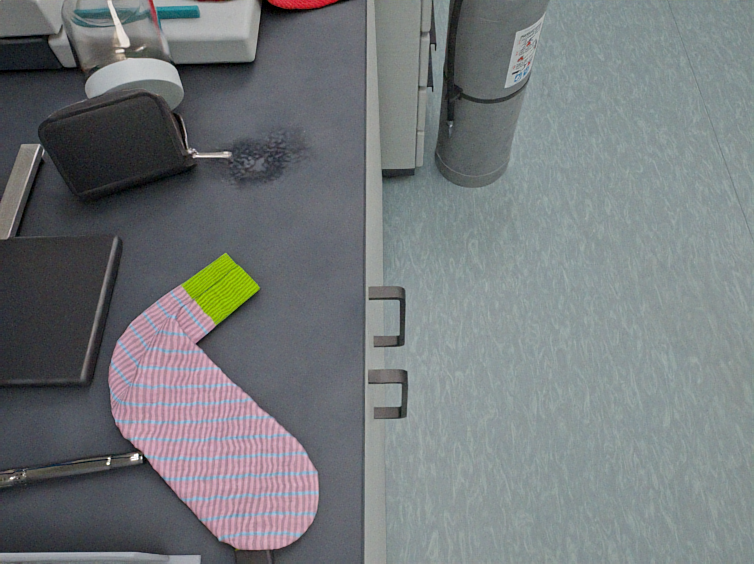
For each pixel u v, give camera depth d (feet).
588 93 5.790
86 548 1.294
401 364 4.544
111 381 1.456
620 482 4.089
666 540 3.910
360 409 1.419
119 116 1.553
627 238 5.004
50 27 1.819
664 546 3.893
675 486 4.066
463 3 3.755
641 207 5.147
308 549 1.279
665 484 4.074
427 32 3.898
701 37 6.103
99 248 1.597
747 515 3.965
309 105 1.887
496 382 4.453
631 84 5.828
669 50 6.030
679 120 5.592
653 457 4.160
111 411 1.437
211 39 1.865
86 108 1.515
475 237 5.058
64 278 1.557
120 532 1.307
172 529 1.307
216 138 1.835
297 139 1.823
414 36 3.833
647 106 5.687
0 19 1.792
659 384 4.405
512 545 3.926
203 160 1.796
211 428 1.389
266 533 1.255
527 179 5.327
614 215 5.117
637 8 6.341
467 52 4.033
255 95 1.916
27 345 1.470
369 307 1.903
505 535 3.956
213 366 1.466
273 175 1.760
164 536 1.301
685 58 5.970
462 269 4.916
